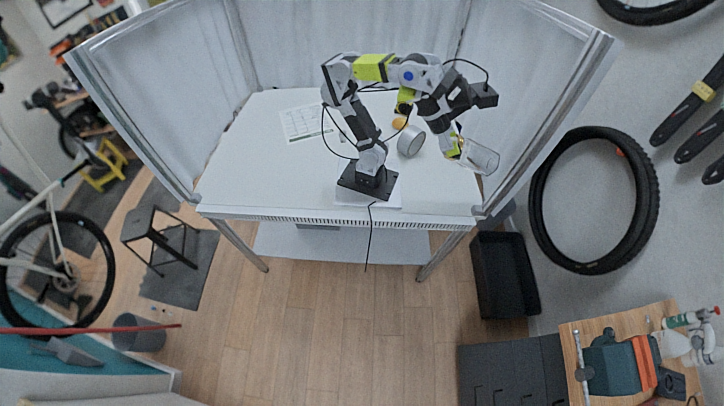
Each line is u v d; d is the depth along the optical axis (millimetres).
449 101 408
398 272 1424
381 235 1315
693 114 322
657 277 465
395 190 729
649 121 495
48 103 1052
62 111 1616
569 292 914
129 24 353
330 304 1318
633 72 520
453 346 1159
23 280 1209
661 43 369
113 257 1039
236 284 1375
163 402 736
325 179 775
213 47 773
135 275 1369
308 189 751
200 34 657
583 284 831
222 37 816
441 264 1446
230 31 846
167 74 567
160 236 1466
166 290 1319
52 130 1536
